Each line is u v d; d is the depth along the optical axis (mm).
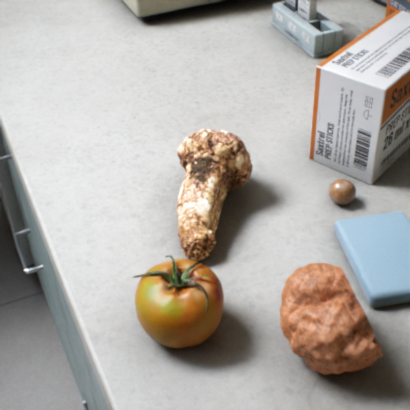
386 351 519
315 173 696
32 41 955
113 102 816
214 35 950
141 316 509
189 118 784
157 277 515
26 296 1799
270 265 596
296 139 745
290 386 498
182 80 853
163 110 799
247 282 581
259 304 561
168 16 1004
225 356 521
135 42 940
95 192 682
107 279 588
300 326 477
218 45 925
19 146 750
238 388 498
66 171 711
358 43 680
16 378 1593
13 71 887
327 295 485
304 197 667
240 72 865
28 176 706
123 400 492
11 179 1572
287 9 931
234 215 649
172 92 830
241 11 1011
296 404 485
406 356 515
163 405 488
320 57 891
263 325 543
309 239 620
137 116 790
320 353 471
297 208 654
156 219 647
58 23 999
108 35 961
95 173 707
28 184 696
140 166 714
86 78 865
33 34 973
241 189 679
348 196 642
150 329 506
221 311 515
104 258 608
